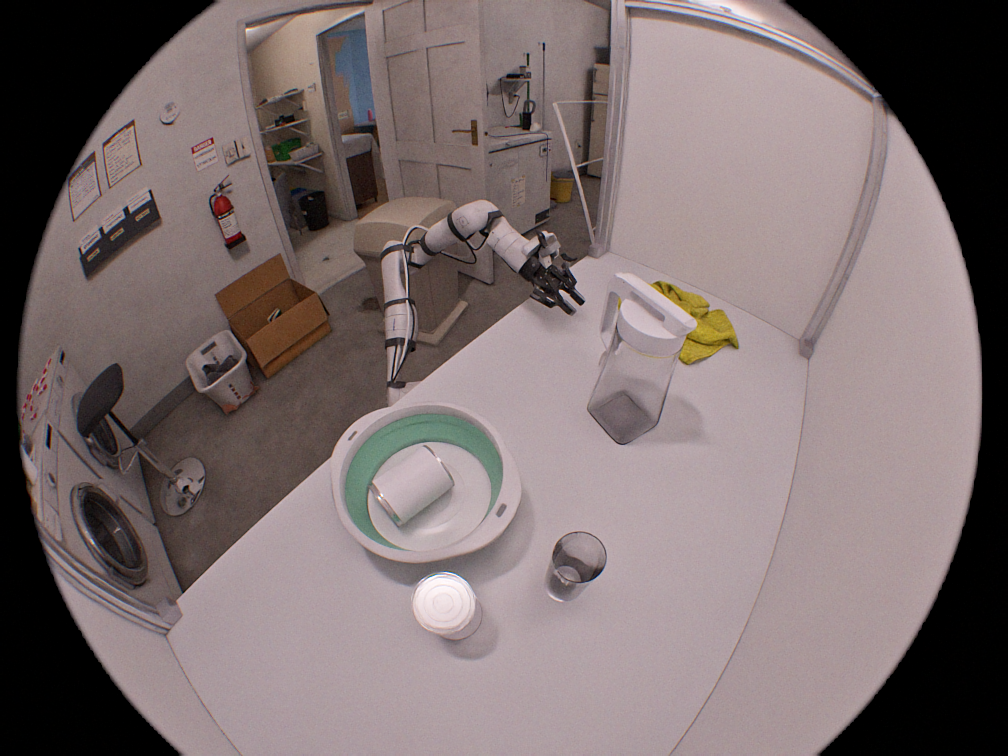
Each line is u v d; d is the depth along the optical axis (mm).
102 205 846
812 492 470
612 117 830
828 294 709
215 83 1013
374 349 2023
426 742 345
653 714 357
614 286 572
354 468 578
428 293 1830
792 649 265
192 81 882
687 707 354
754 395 743
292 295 2163
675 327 488
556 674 416
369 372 1902
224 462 1516
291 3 945
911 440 229
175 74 747
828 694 143
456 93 1586
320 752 309
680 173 847
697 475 620
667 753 306
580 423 710
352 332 2136
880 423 324
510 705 387
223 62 951
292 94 2454
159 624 366
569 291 844
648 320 522
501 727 364
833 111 415
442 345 2024
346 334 2126
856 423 405
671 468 634
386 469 631
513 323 917
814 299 777
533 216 2883
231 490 1416
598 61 3251
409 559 452
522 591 504
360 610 479
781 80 467
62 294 808
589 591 499
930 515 142
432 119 1798
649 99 750
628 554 534
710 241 918
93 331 1100
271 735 310
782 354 837
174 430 1644
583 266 1107
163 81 710
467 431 636
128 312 1281
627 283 542
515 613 482
